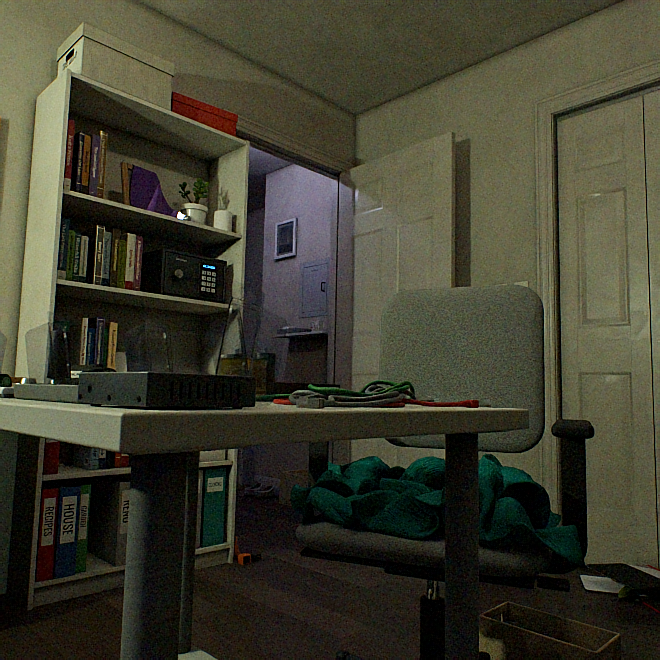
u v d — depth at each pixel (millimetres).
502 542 951
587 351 2525
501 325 1442
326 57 2998
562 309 2620
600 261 2522
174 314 2614
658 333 2334
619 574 2132
